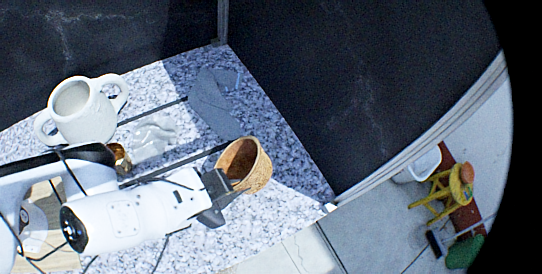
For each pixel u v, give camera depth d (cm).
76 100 77.4
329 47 50.1
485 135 91.4
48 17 57.9
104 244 26.7
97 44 75.8
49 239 59.5
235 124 81.7
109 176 37.9
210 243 63.4
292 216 67.2
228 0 82.0
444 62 26.0
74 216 26.1
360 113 49.2
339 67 49.9
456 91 25.5
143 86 89.6
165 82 90.5
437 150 131.6
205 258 61.2
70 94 73.1
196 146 78.1
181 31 88.8
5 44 54.8
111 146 68.5
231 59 96.5
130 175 72.8
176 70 93.4
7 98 69.8
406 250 121.9
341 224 135.6
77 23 65.4
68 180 34.6
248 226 65.9
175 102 86.1
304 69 62.1
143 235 31.0
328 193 70.4
